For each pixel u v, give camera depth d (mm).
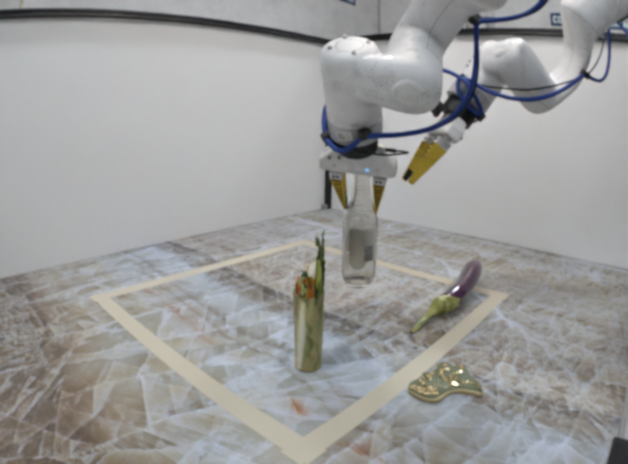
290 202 1502
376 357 601
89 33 872
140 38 982
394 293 838
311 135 1522
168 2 3376
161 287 840
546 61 996
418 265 1003
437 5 460
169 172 1135
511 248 1136
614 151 909
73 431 387
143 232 1104
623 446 288
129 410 446
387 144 1422
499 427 422
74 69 868
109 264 959
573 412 422
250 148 1332
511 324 682
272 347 628
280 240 1202
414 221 1399
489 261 1026
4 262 811
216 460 382
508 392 489
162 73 1056
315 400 498
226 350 612
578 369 516
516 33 1020
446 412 463
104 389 480
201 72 1146
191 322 696
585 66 543
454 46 1184
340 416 466
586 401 438
